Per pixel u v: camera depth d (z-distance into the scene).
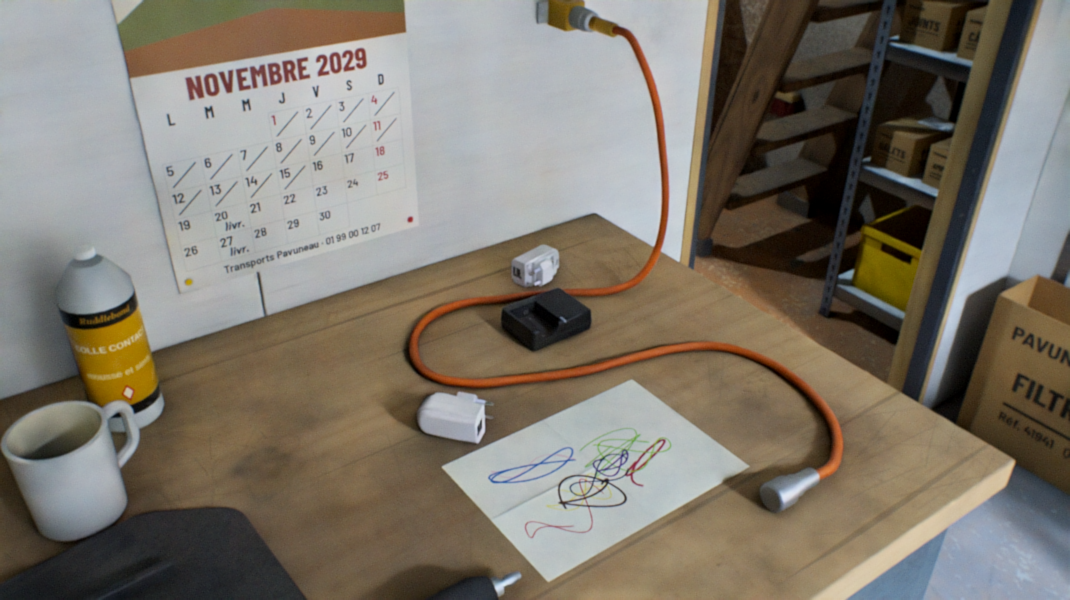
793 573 0.737
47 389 0.939
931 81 2.872
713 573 0.736
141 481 0.823
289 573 0.733
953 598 1.835
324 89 0.981
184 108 0.903
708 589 0.722
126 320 0.831
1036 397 2.087
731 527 0.780
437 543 0.762
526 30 1.104
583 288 1.105
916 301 2.216
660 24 1.226
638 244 1.224
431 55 1.043
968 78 2.148
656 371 0.975
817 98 3.258
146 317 0.982
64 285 0.805
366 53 0.991
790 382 0.960
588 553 0.753
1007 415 2.164
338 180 1.040
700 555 0.753
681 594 0.718
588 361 0.990
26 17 0.793
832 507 0.802
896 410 0.921
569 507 0.799
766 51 2.562
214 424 0.893
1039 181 2.128
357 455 0.855
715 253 3.083
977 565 1.910
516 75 1.125
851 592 0.757
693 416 0.910
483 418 0.875
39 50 0.810
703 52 1.298
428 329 1.041
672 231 1.434
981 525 2.009
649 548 0.759
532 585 0.724
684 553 0.754
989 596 1.840
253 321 1.053
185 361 0.983
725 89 3.618
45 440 0.776
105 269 0.813
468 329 1.042
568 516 0.789
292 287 1.072
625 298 1.104
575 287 1.125
